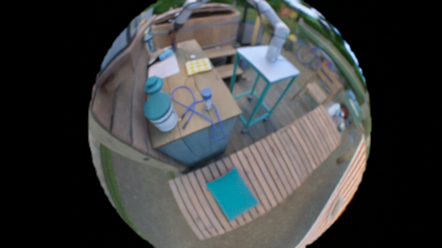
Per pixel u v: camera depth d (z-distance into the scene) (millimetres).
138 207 840
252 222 990
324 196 1127
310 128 1098
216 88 581
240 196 770
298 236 827
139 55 449
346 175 590
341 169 1338
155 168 1136
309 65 2619
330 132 1028
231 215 721
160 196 1002
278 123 1575
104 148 1024
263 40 2809
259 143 1078
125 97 277
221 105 540
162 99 378
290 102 1784
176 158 705
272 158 1026
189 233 845
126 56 122
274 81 697
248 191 824
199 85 580
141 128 372
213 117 509
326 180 1249
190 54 705
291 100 1812
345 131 1749
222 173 928
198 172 908
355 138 1739
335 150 1500
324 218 459
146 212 846
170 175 1136
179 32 1129
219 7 1591
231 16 1208
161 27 999
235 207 736
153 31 1108
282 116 1636
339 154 1472
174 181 855
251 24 1850
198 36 1272
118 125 208
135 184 982
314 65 2729
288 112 1685
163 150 510
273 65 762
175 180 848
